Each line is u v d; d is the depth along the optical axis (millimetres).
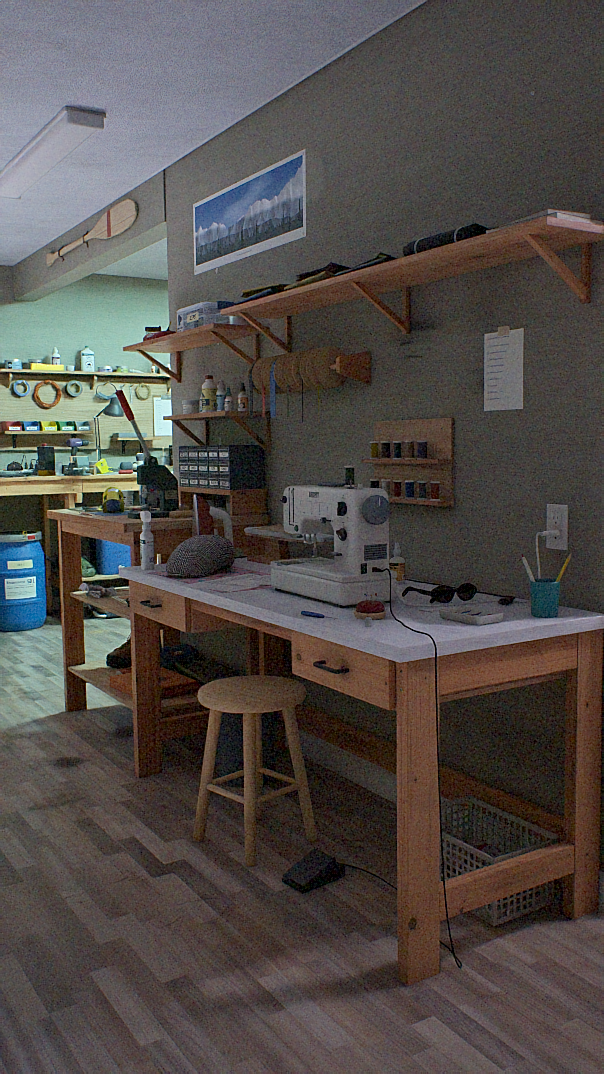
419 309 2805
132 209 4548
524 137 2407
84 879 2535
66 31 2862
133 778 3305
